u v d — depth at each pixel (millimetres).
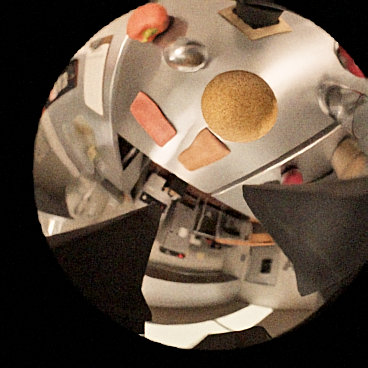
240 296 1181
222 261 2462
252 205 55
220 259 2466
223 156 244
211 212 2621
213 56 97
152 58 94
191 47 57
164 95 163
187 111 187
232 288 1337
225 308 760
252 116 110
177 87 149
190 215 2033
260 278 1347
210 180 349
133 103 164
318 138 148
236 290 1335
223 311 650
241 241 1389
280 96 122
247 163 258
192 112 188
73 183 368
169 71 122
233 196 398
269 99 96
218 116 124
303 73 69
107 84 116
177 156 296
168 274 1378
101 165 759
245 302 950
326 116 100
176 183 1563
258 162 247
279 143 192
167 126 212
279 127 166
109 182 923
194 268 1911
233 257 2331
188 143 252
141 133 252
